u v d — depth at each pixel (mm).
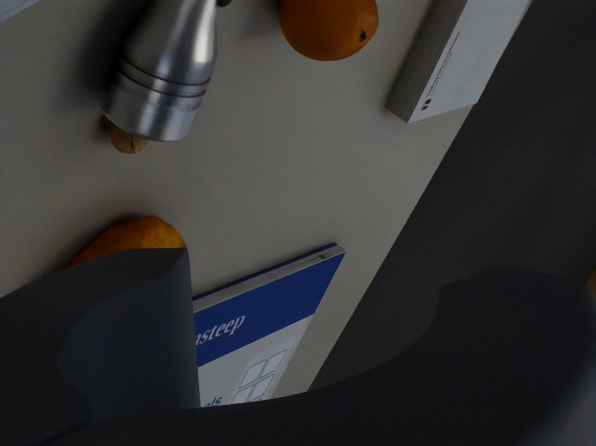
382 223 963
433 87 812
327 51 606
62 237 595
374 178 889
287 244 833
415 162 939
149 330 185
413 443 129
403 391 140
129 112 520
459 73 836
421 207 3504
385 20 740
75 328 161
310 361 1032
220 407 138
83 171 574
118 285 180
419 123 894
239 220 748
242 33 614
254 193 742
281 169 752
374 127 830
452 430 131
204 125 641
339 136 792
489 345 153
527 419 133
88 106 545
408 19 766
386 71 788
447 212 3740
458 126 969
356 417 135
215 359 821
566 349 152
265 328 861
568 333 160
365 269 999
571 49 3766
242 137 684
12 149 517
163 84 513
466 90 868
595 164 5061
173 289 193
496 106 3498
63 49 504
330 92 740
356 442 130
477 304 171
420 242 3703
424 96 809
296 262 852
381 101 812
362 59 748
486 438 130
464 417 134
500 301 174
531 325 162
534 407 136
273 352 906
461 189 3712
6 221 547
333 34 599
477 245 4274
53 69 507
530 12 3246
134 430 133
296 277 849
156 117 521
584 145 4688
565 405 137
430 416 135
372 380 143
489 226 4249
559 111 4088
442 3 779
